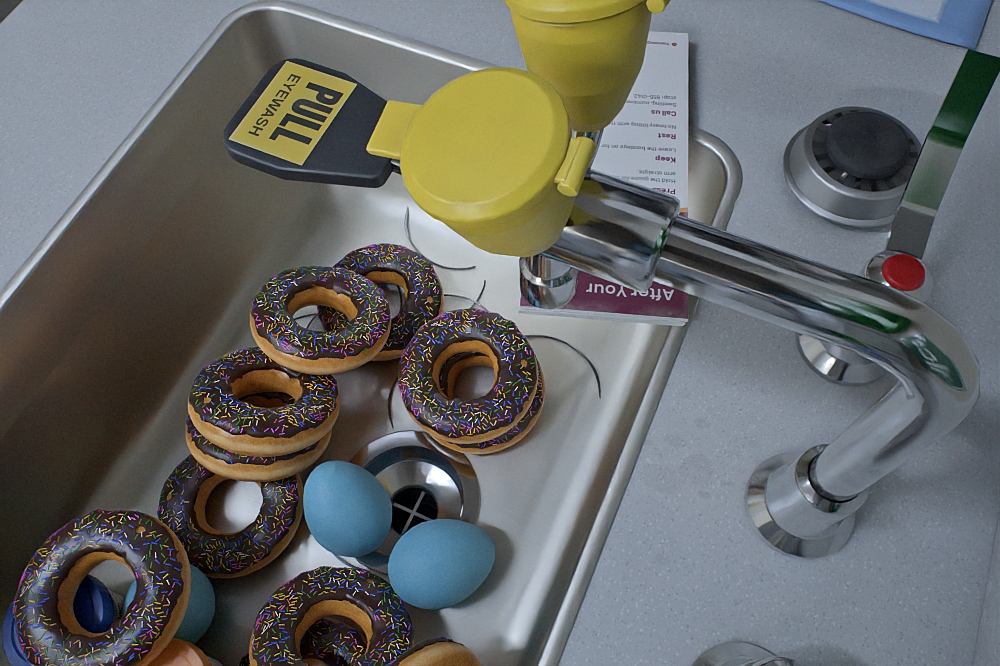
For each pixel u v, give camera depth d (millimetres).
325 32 566
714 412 421
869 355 240
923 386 242
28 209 495
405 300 646
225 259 661
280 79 289
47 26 566
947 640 368
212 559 554
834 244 465
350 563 580
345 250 700
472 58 537
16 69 549
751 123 506
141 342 598
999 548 378
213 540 560
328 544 541
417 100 590
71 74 545
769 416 419
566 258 256
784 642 370
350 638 529
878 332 233
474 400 567
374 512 542
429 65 549
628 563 388
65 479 573
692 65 530
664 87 507
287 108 283
